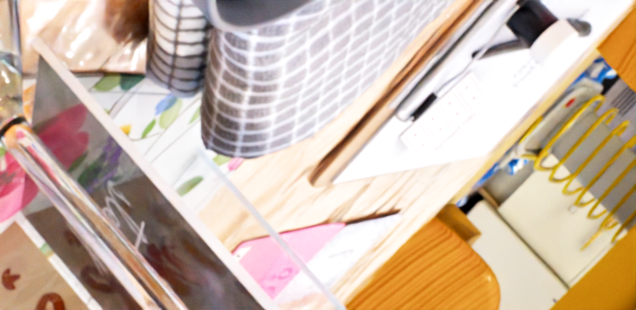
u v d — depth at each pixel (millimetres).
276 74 560
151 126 715
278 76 563
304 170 960
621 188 4348
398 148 1058
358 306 1819
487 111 1163
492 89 1120
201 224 542
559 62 1210
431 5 638
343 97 633
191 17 575
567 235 5888
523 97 1215
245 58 546
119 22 611
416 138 1042
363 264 1309
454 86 1030
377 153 1028
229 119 599
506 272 5950
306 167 958
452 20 935
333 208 1086
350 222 1156
